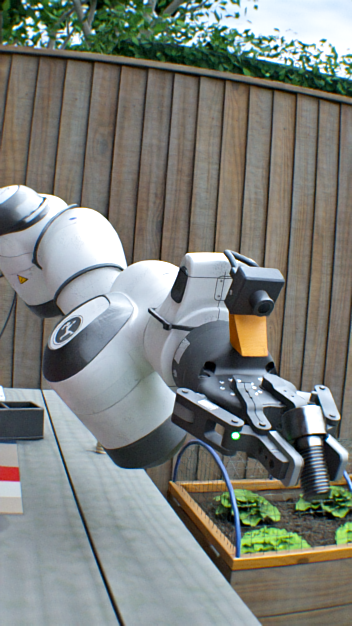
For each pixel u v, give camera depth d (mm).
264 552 1465
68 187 1947
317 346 2204
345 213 2199
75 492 763
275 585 1458
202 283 530
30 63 1887
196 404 440
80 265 778
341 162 2180
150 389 621
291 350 2176
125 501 745
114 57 1937
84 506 714
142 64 1962
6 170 1890
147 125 1994
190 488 1996
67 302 789
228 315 550
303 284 2176
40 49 1873
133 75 1974
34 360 1956
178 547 617
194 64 2442
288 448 403
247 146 2084
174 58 2419
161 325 554
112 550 596
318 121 2151
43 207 897
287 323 2162
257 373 509
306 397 499
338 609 1516
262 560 1438
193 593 515
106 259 786
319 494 389
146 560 579
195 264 523
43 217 903
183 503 1833
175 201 2037
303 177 2148
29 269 923
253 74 2509
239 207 2100
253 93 2079
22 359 1942
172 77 2012
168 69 1989
